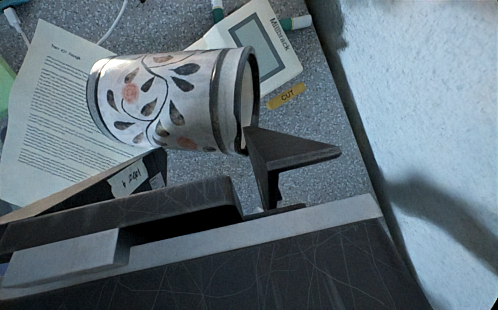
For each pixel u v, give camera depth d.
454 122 0.179
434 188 0.232
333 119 0.295
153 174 0.119
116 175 0.084
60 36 0.265
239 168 0.303
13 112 0.273
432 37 0.165
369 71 0.245
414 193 0.266
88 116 0.281
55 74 0.270
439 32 0.159
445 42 0.158
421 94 0.195
